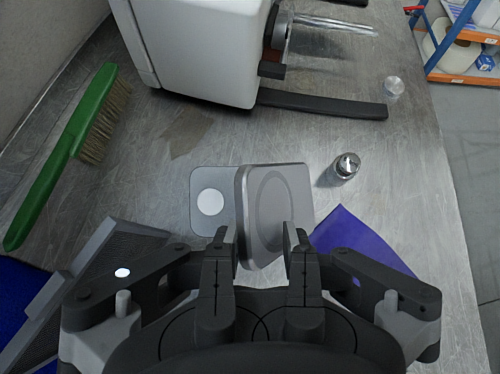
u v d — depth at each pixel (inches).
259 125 14.92
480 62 60.12
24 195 7.19
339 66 20.09
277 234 4.89
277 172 6.10
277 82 17.81
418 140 15.68
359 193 12.40
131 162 10.93
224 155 12.88
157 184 10.50
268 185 5.48
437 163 14.33
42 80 10.30
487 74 59.38
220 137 13.70
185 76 13.12
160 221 9.06
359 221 8.68
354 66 20.36
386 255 7.49
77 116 9.89
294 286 2.33
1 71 7.56
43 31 10.36
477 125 51.19
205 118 14.43
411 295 2.14
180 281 2.67
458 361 5.26
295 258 3.30
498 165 42.67
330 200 11.89
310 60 20.05
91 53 14.42
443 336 6.17
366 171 13.56
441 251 9.68
